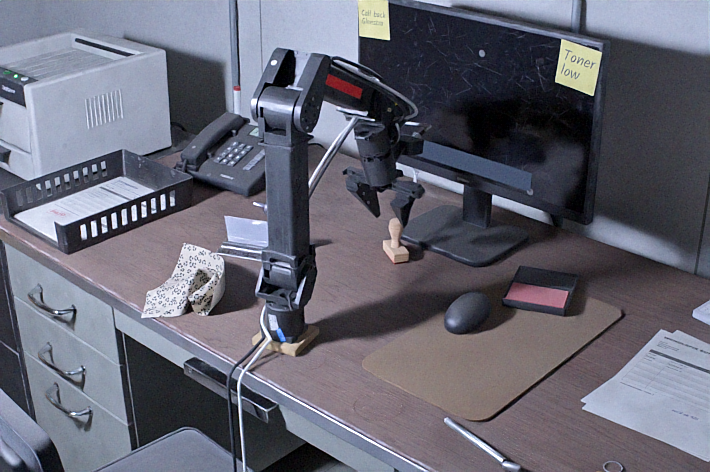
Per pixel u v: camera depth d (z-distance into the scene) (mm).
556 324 1642
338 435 1424
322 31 2385
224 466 1742
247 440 2217
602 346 1587
